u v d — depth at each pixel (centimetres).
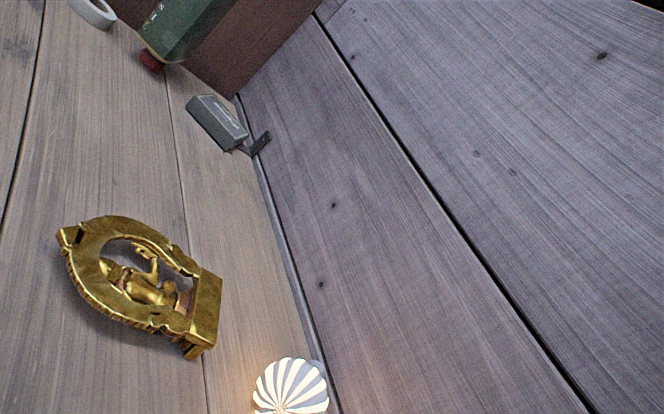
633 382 31.3
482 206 42.5
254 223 57.0
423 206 46.6
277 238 59.5
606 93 39.7
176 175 50.1
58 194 35.4
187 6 55.5
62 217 34.2
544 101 42.9
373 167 53.2
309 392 34.1
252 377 38.8
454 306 40.4
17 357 25.8
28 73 42.3
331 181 57.0
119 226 34.2
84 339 29.2
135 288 33.0
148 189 44.4
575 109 40.7
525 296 37.1
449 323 40.1
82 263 29.5
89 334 29.7
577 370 33.2
